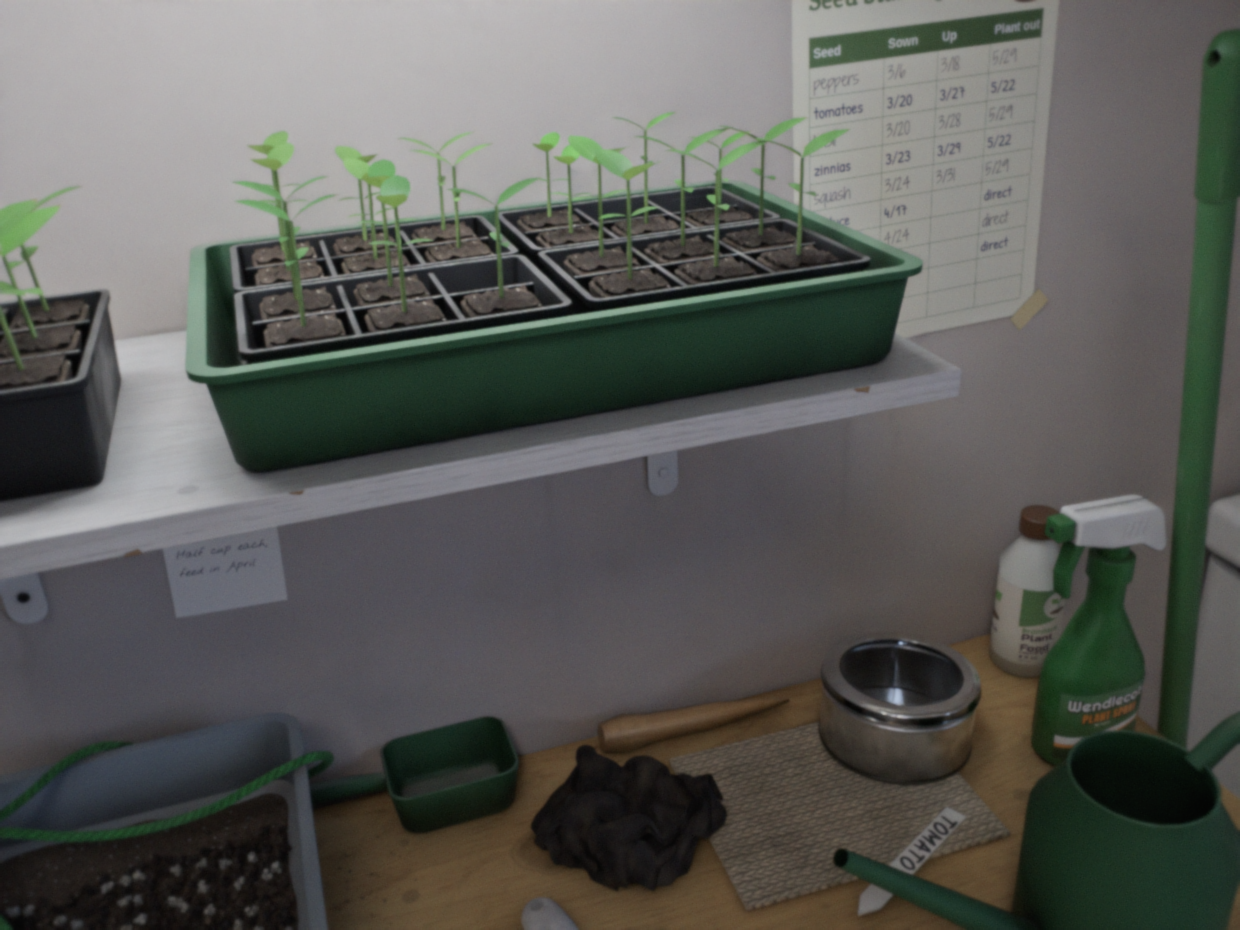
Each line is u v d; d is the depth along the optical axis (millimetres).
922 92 809
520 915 778
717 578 928
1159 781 735
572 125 737
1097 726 862
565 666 914
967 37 802
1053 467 1001
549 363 525
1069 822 669
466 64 700
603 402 546
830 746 898
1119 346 968
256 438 495
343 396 499
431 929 771
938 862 803
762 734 938
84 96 639
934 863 802
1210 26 866
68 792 750
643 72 738
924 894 640
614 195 747
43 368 501
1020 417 964
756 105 772
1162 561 1099
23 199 650
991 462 974
